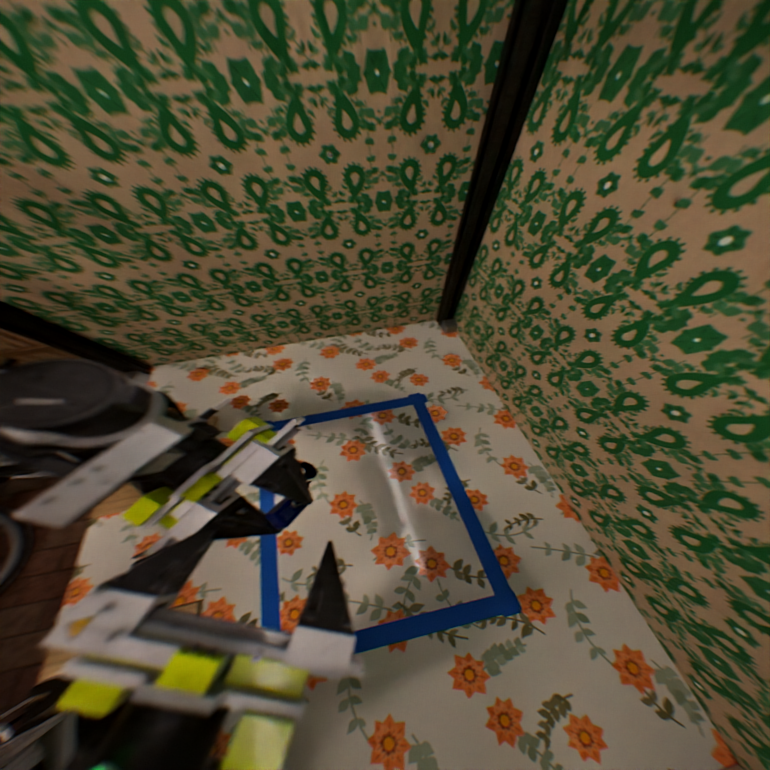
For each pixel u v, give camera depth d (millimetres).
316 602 183
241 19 230
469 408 603
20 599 1046
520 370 498
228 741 336
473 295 583
